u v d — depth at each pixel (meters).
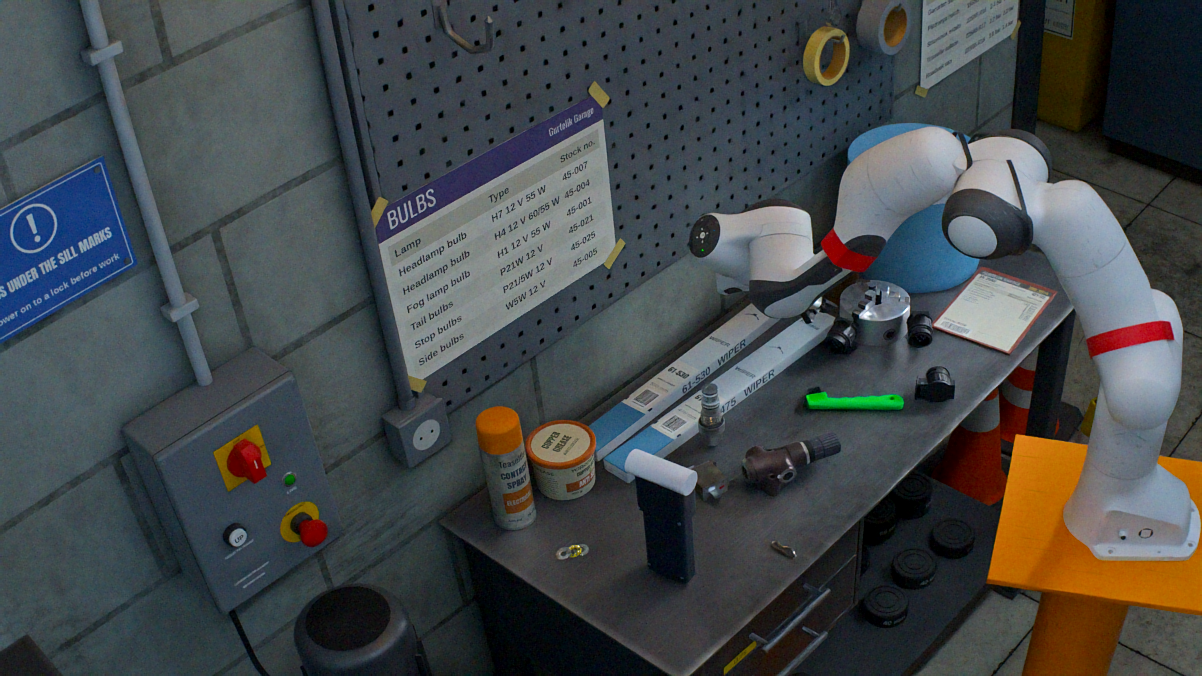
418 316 1.827
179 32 1.389
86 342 1.456
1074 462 2.078
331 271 1.703
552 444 2.059
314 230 1.654
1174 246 4.045
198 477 1.536
